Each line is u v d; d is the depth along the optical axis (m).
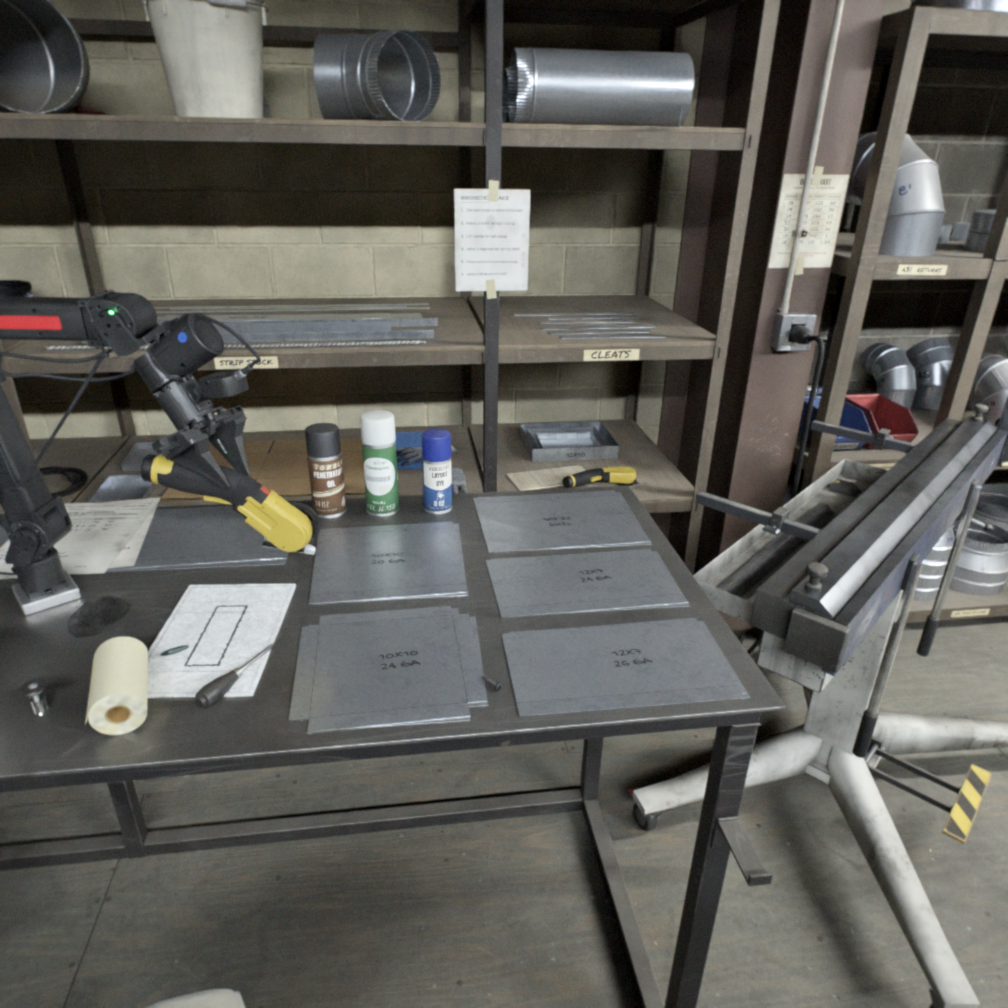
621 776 2.054
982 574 2.702
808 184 1.997
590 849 1.838
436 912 1.681
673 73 1.877
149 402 2.726
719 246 2.630
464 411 2.854
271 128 1.708
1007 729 2.048
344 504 1.453
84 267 2.419
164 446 0.946
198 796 1.969
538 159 2.548
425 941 1.619
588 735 0.968
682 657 1.056
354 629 1.105
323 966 1.567
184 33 1.676
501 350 2.014
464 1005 1.500
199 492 1.024
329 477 1.403
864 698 1.781
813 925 1.666
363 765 2.076
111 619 1.122
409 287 2.675
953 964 1.457
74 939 1.612
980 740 2.008
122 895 1.707
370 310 2.410
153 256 2.513
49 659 1.033
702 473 2.266
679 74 1.879
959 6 1.915
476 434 2.777
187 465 0.994
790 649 1.236
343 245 2.585
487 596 1.195
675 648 1.074
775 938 1.637
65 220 2.430
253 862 1.791
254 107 1.818
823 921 1.675
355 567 1.267
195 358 0.961
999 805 1.982
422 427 2.837
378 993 1.519
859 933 1.651
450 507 1.474
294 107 2.380
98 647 0.965
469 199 1.829
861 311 2.105
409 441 2.693
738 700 0.977
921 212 2.084
